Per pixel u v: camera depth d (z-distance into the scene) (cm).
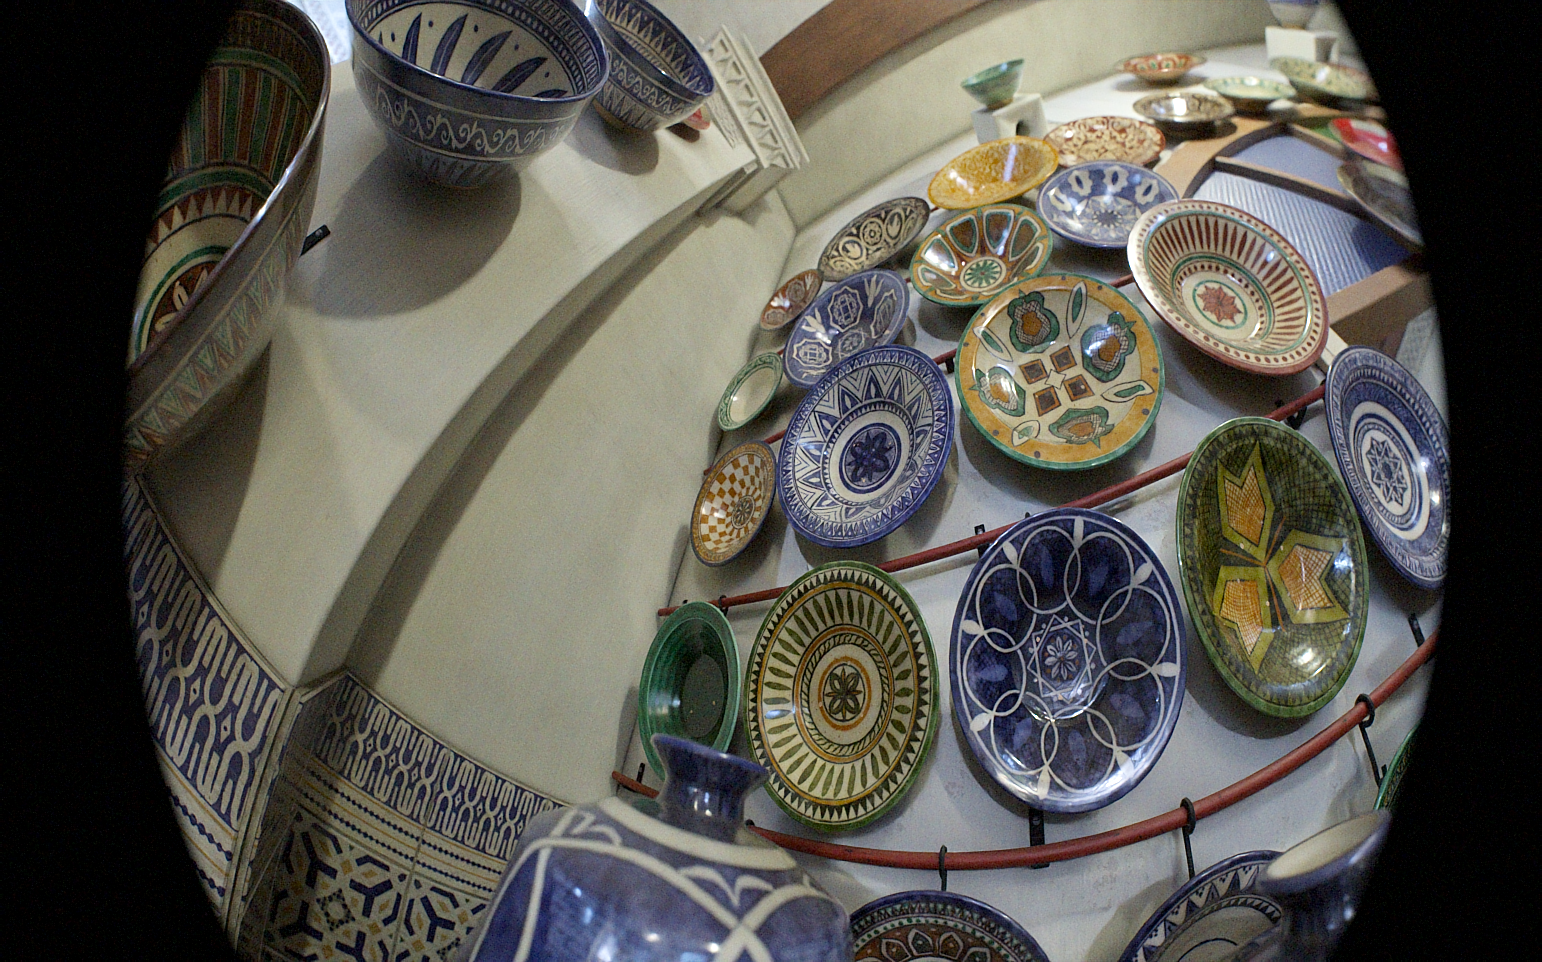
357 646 19.4
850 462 51.7
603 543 53.9
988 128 87.7
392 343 17.2
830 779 27.8
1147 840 12.1
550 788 35.1
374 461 15.0
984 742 21.1
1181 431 24.2
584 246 36.8
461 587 32.5
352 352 14.1
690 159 65.6
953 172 81.7
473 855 22.9
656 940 7.1
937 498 42.2
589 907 7.3
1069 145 64.5
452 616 30.7
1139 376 26.4
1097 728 17.7
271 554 7.3
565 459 50.6
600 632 49.4
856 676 33.0
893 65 133.3
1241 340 19.7
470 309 23.7
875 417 52.5
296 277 9.5
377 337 16.1
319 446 11.4
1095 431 29.1
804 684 35.6
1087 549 22.3
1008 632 25.5
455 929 17.0
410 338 18.6
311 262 10.7
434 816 20.9
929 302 68.6
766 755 30.8
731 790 15.7
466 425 27.7
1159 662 15.3
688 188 61.0
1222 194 29.8
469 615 32.7
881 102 146.9
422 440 18.5
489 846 25.0
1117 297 30.6
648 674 45.6
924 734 23.8
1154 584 17.2
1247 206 24.6
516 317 27.7
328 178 11.1
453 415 21.2
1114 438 26.2
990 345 42.4
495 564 37.4
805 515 45.9
